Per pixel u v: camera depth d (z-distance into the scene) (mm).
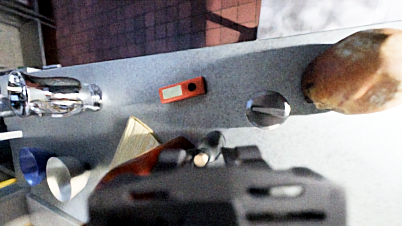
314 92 161
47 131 491
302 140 200
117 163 352
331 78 143
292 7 292
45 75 451
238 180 69
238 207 65
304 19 287
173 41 1324
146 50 1456
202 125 258
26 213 654
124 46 1565
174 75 268
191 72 254
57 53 2088
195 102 258
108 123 359
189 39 1260
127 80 316
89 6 1705
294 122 201
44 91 249
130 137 322
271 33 312
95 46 1749
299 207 68
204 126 256
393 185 169
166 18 1323
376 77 122
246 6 1053
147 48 1448
